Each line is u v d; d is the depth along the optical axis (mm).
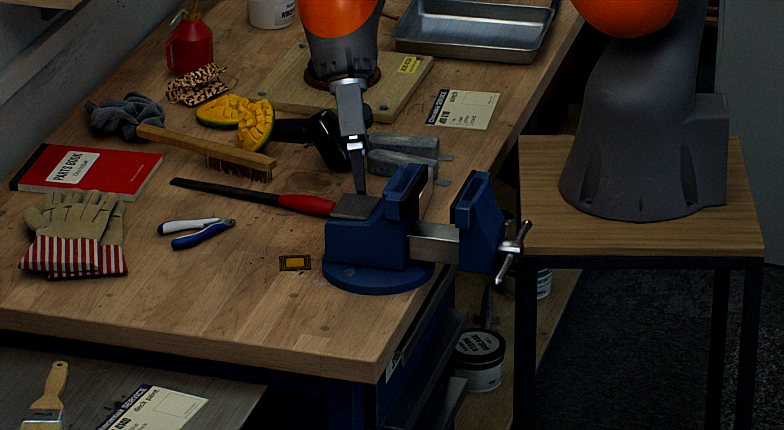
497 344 4333
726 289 3801
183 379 3142
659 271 5171
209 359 3165
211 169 3626
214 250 3378
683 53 3384
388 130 3752
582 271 4837
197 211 3494
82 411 3070
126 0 4042
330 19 3419
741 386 3455
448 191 3546
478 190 3214
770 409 4637
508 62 3991
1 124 3602
